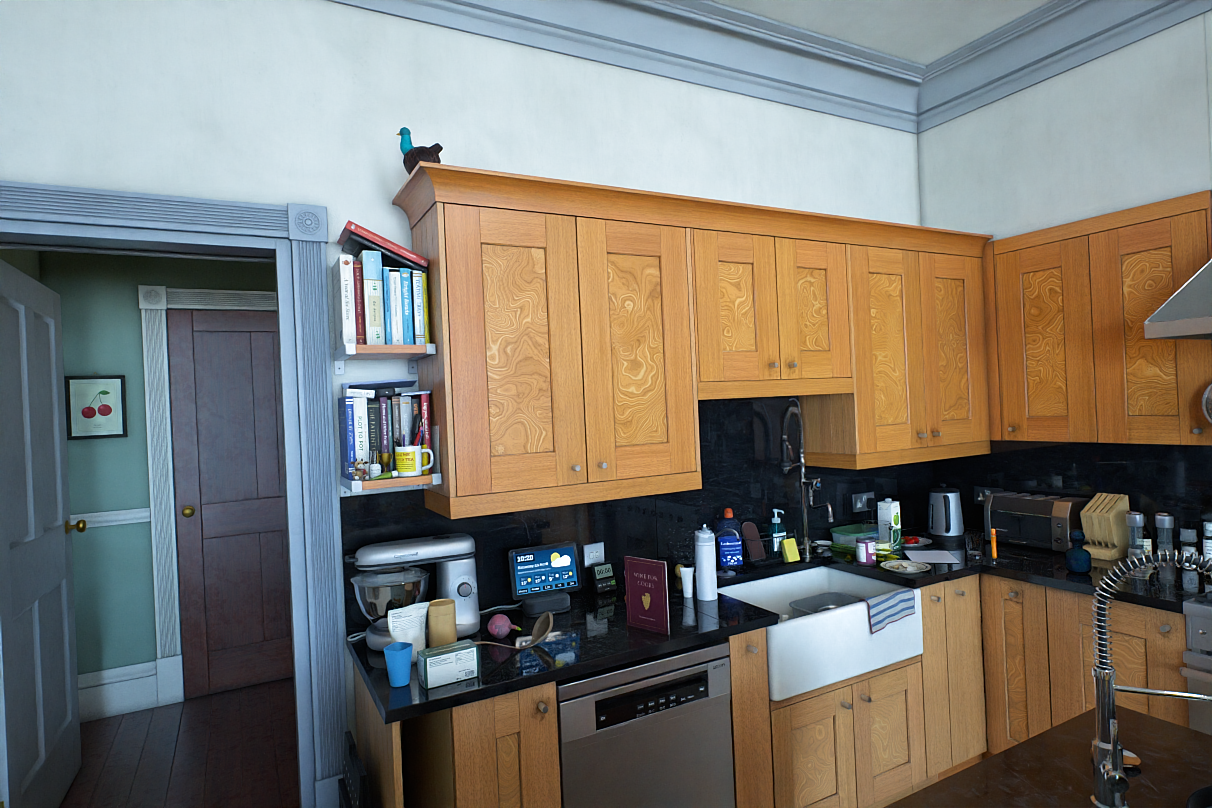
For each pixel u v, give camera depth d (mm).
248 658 3562
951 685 2662
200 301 3491
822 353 2788
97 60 1931
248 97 2112
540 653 1964
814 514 3185
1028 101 3115
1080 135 2931
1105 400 2870
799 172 3213
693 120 2925
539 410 2192
